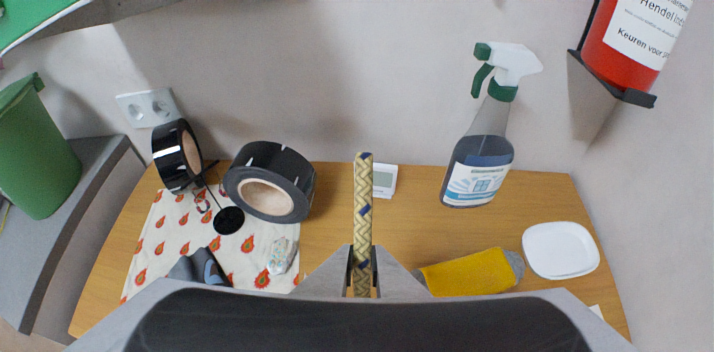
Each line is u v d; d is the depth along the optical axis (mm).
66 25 219
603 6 218
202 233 416
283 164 344
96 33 312
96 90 401
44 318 261
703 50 175
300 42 357
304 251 401
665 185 272
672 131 255
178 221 430
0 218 328
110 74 378
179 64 377
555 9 283
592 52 254
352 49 363
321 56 373
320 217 440
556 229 404
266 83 409
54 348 829
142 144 519
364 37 349
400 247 405
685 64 212
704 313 171
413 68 381
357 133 482
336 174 499
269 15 325
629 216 346
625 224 354
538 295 66
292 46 361
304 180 362
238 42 354
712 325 153
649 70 206
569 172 519
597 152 433
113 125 474
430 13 316
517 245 401
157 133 382
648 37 183
